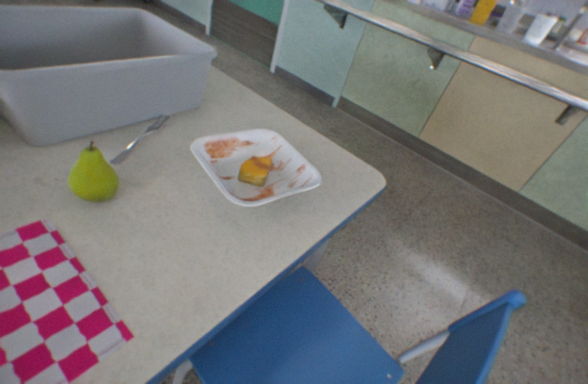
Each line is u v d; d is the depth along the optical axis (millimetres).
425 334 1167
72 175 430
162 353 335
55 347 315
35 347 311
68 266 382
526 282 1523
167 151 602
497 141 1942
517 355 1195
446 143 2140
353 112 2541
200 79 704
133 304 367
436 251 1539
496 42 1766
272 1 2648
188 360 581
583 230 1838
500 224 1862
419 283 1353
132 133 619
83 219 440
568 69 1628
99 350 323
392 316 1193
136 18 796
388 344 1101
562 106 1692
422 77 2094
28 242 394
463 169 2149
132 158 562
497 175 2007
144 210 478
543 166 1836
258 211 536
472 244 1650
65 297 354
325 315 709
